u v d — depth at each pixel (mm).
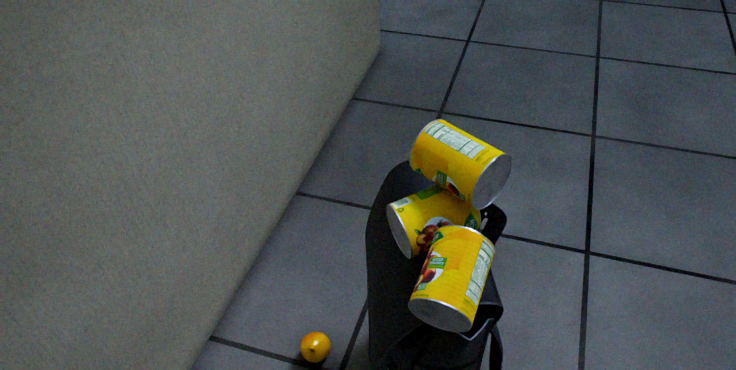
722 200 1416
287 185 1418
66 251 741
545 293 1227
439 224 701
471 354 718
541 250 1316
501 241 1339
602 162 1534
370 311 826
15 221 656
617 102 1735
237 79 1085
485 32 2079
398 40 2055
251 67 1129
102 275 817
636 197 1433
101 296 824
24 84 634
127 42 779
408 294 736
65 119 699
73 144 719
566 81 1827
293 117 1376
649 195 1437
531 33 2063
